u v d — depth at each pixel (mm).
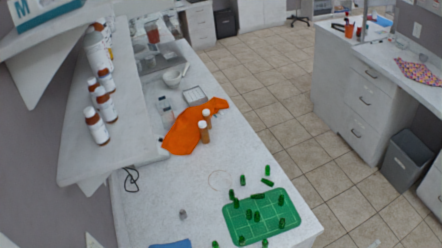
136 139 555
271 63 3435
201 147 1133
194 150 1124
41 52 395
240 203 901
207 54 3824
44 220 371
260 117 2643
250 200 905
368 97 1717
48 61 411
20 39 303
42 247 325
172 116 1316
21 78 402
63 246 398
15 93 400
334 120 2302
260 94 2935
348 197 1820
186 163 1073
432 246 1311
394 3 1681
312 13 4401
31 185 373
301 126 2478
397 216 1593
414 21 1516
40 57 400
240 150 1096
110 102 580
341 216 1710
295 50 3667
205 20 3633
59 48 408
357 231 1590
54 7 335
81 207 573
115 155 524
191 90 1418
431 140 1679
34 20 330
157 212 905
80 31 408
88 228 561
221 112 1295
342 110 2073
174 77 1545
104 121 618
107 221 730
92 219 614
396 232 1498
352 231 1599
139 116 616
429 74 1348
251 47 3855
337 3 4867
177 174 1034
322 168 2072
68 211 490
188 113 1265
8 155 325
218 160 1068
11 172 320
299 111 2647
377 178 1894
